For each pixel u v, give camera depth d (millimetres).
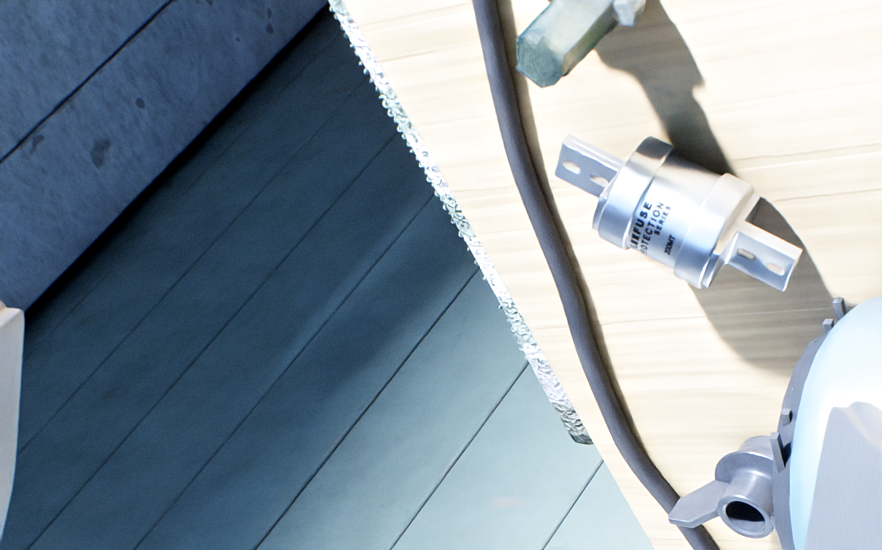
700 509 568
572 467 948
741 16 463
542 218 539
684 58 481
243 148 1485
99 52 1443
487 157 540
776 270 496
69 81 1423
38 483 1204
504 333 1080
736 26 466
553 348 586
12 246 1389
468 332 1100
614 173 497
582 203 535
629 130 507
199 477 1113
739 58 473
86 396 1270
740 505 571
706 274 490
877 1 442
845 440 122
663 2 472
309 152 1417
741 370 553
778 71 470
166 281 1356
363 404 1091
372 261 1228
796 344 535
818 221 498
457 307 1129
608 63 494
